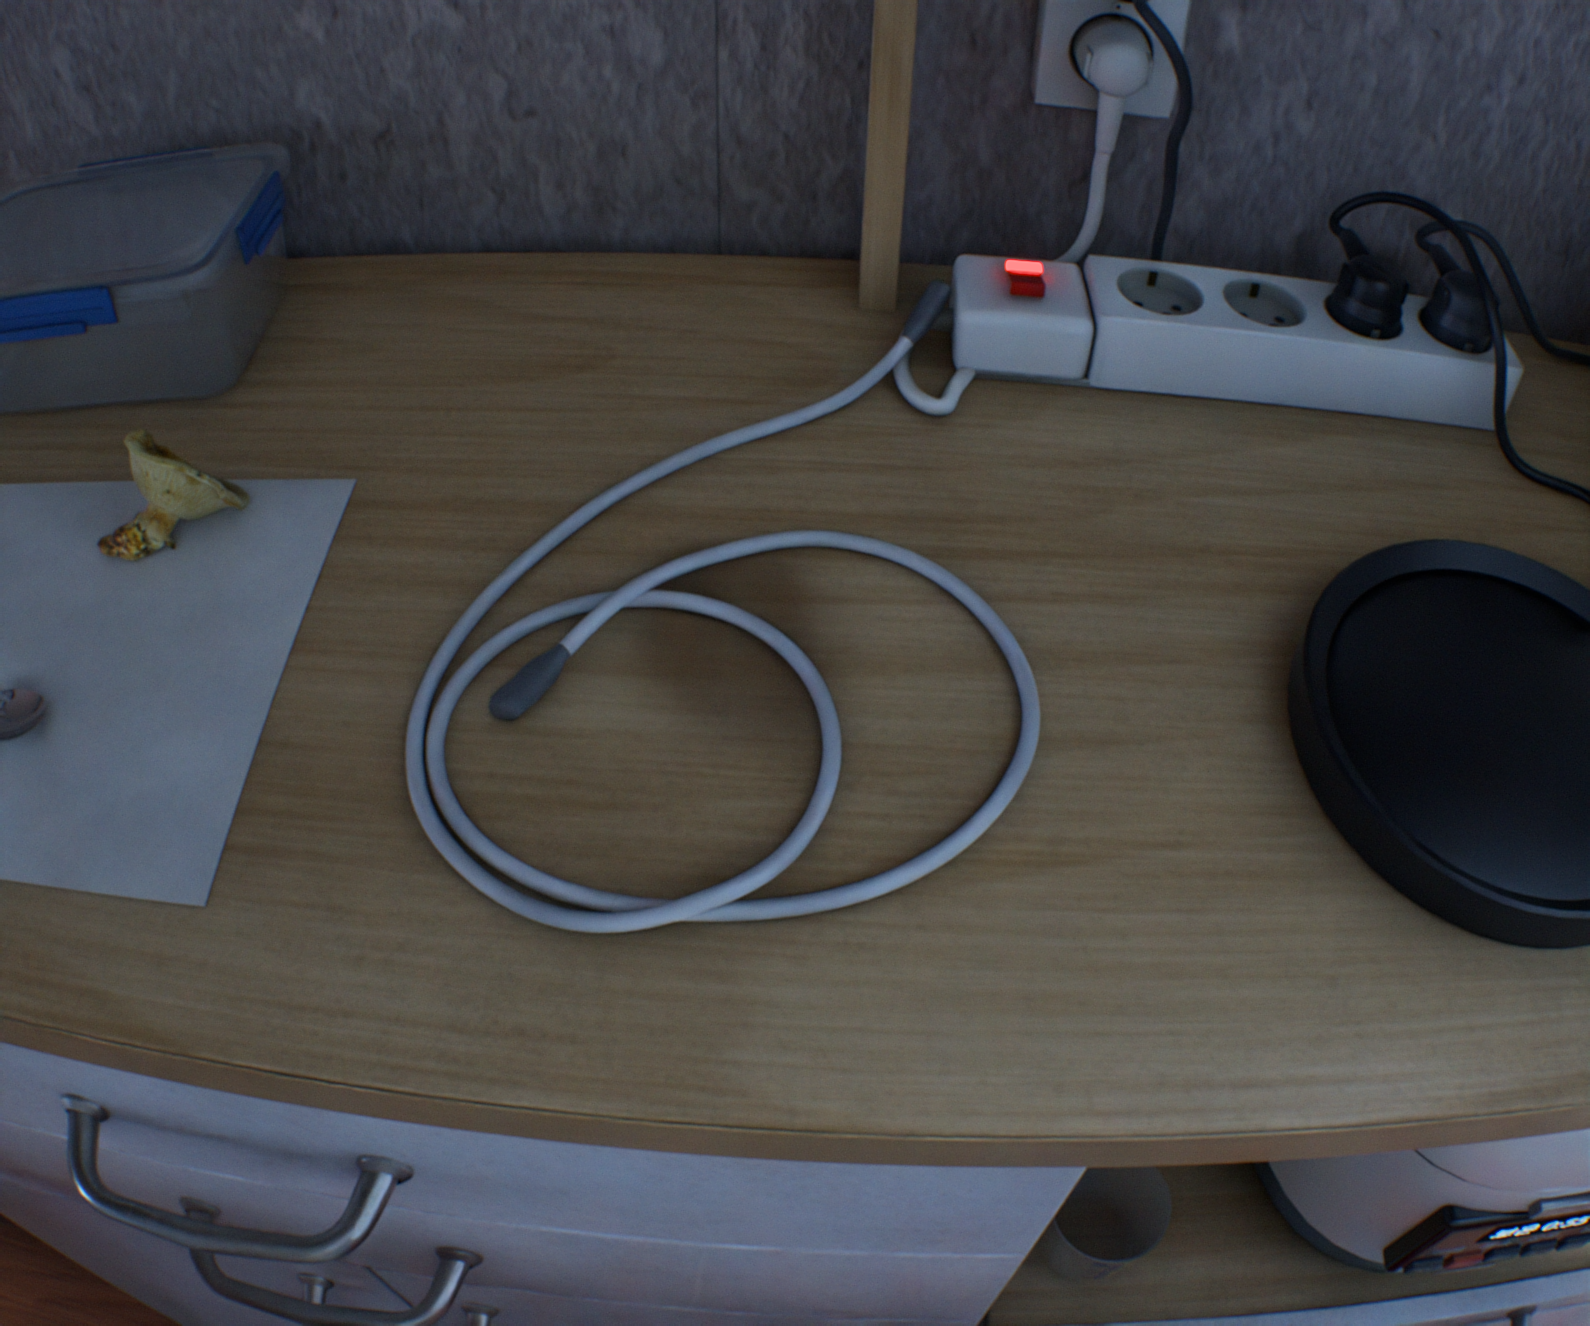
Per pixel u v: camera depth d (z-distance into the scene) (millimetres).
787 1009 365
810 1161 355
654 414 551
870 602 477
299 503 507
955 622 471
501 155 624
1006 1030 361
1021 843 406
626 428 544
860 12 561
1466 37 534
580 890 383
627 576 483
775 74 588
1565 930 365
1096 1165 354
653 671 451
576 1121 342
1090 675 455
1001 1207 396
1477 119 567
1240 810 416
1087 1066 353
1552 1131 351
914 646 463
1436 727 421
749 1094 346
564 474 522
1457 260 632
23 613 461
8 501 508
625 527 501
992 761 428
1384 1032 358
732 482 521
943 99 594
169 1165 450
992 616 465
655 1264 474
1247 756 432
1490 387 550
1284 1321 622
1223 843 407
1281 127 587
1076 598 482
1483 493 537
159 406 556
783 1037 359
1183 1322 626
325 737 426
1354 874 398
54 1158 480
